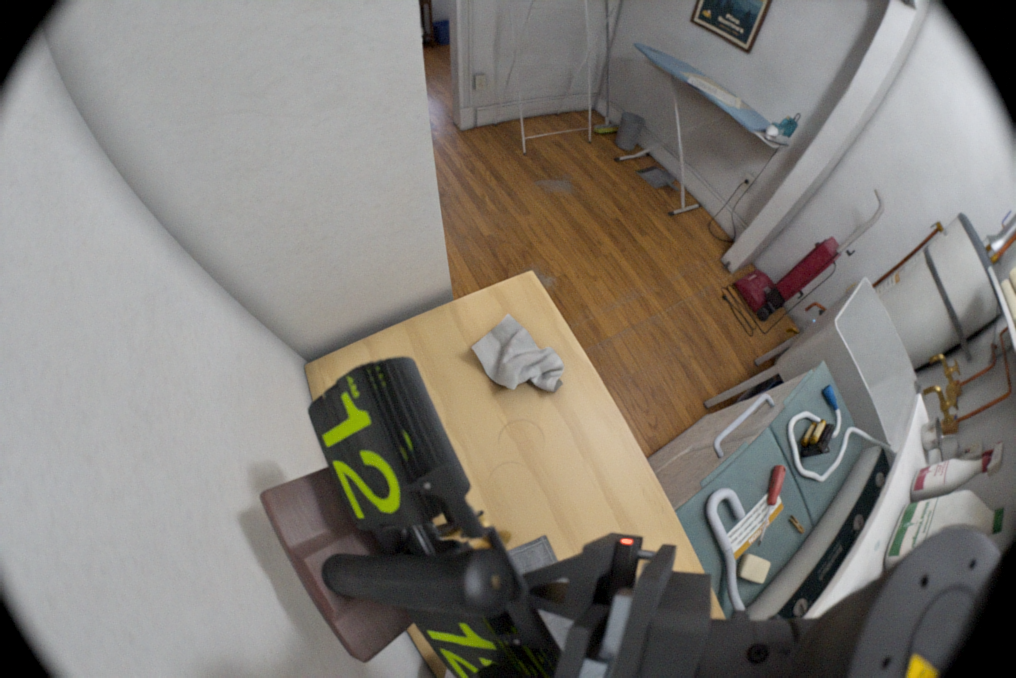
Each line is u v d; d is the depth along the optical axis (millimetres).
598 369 1522
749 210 1732
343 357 549
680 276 1780
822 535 467
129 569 75
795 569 445
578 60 2047
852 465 583
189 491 165
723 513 770
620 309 1662
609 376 1509
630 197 2038
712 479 592
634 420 1426
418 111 283
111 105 89
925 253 551
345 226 368
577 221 1905
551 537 445
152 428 151
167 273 217
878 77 408
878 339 805
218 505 191
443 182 2007
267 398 363
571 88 2119
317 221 339
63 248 81
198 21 94
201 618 105
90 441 87
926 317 566
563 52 1942
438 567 102
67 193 77
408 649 338
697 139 1833
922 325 593
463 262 1739
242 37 132
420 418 143
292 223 322
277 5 125
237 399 292
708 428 1076
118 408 122
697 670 57
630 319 1640
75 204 88
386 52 212
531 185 2023
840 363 695
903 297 689
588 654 74
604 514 460
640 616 68
